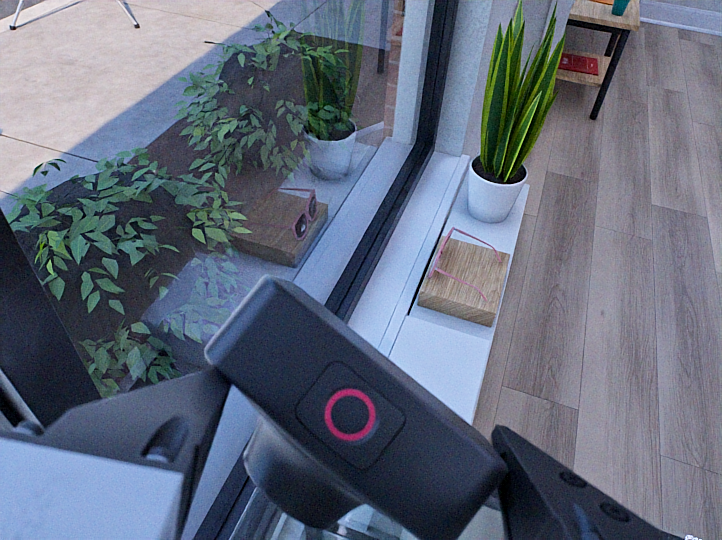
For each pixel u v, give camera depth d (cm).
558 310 186.3
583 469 145.8
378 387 15.9
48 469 10.5
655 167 254.4
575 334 179.1
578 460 147.6
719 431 156.6
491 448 17.7
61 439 11.5
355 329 115.3
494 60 121.6
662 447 151.9
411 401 15.9
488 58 163.0
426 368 98.4
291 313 16.2
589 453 149.2
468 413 92.4
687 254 211.4
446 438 15.7
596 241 213.5
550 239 212.7
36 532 9.5
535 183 239.0
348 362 16.0
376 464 15.7
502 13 165.7
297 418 16.1
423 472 15.7
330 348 16.1
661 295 194.5
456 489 15.6
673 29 384.3
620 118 286.1
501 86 120.6
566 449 149.7
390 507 15.6
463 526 15.8
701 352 177.0
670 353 175.9
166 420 13.3
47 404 35.2
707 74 333.1
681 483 144.7
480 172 140.2
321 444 15.8
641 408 160.5
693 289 197.7
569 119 281.9
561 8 199.7
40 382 34.1
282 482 16.5
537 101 118.1
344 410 16.0
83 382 38.1
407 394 15.9
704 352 177.1
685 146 269.8
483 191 137.2
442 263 125.4
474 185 138.6
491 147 134.0
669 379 168.6
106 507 10.2
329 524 17.2
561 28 204.1
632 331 181.6
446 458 15.7
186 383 15.6
